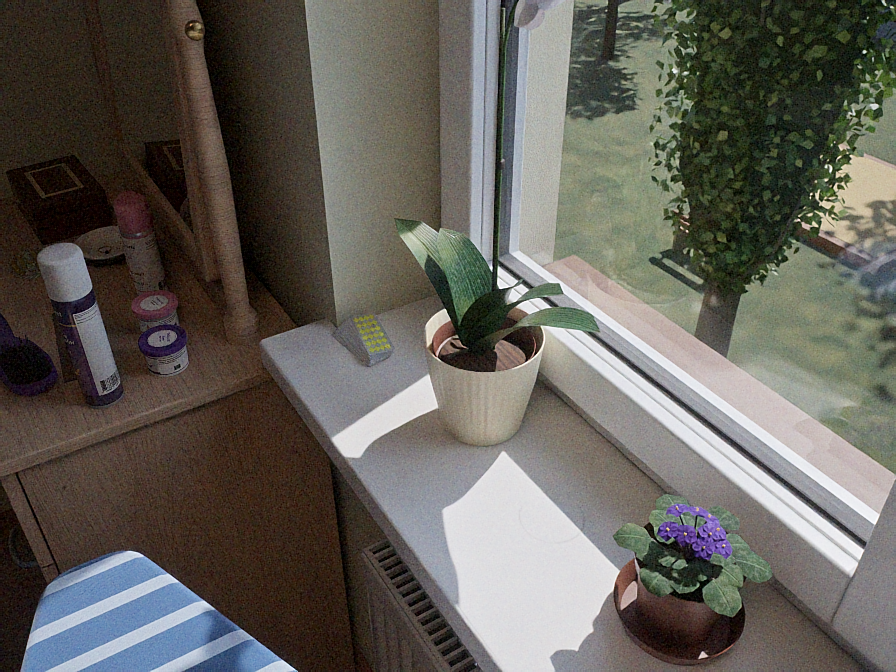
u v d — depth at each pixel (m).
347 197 1.008
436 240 0.892
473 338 0.864
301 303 1.207
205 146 0.991
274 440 1.199
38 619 0.712
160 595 0.730
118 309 1.232
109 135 1.597
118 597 0.729
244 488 1.215
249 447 1.180
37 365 1.071
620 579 0.755
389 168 1.019
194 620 0.709
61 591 0.734
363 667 1.585
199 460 1.143
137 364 1.125
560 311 0.797
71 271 0.940
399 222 0.895
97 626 0.705
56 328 1.189
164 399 1.066
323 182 0.979
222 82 1.197
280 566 1.344
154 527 1.161
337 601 1.472
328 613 1.476
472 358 0.894
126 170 1.524
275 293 1.311
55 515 1.063
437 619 0.892
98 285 1.286
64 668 0.674
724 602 0.645
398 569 0.948
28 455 0.988
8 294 1.267
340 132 0.958
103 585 0.739
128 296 1.260
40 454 0.995
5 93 1.465
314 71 0.903
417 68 0.969
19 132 1.509
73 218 1.394
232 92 1.171
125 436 1.059
